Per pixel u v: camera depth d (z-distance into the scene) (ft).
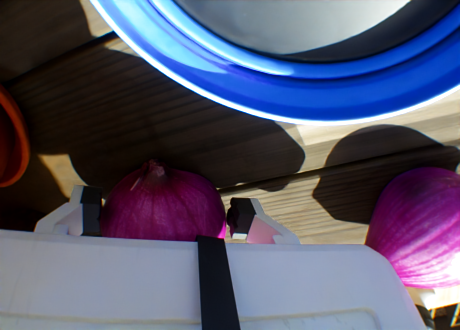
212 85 0.450
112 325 0.327
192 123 0.595
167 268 0.401
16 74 0.560
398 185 0.570
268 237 0.572
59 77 0.557
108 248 0.404
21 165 0.631
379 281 0.460
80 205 0.502
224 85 0.461
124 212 0.544
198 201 0.569
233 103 0.433
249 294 0.395
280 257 0.461
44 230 0.434
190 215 0.553
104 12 0.369
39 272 0.347
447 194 0.497
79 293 0.340
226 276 0.388
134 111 0.590
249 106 0.439
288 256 0.466
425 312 1.374
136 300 0.352
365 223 0.712
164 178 0.567
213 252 0.431
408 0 0.409
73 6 0.475
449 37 0.412
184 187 0.571
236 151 0.625
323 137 0.586
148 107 0.582
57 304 0.321
